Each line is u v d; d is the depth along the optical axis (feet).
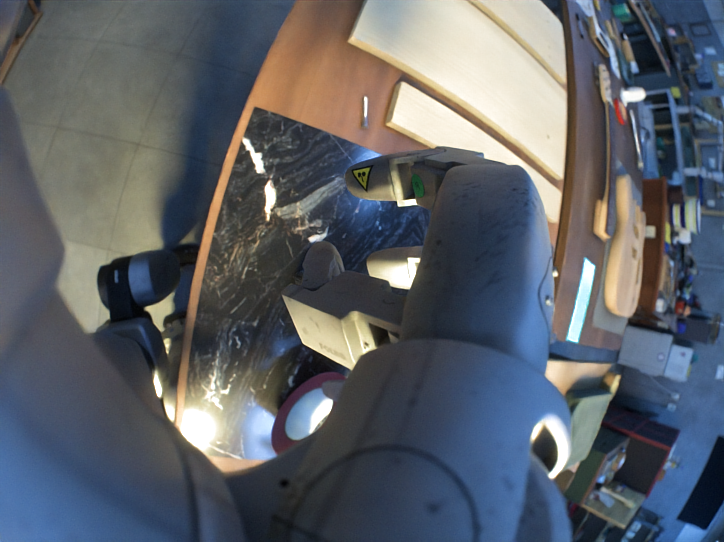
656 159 8.877
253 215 1.262
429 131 1.530
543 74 1.964
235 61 3.438
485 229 0.260
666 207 5.286
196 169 3.474
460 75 1.587
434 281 0.258
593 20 2.490
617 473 6.275
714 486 5.010
